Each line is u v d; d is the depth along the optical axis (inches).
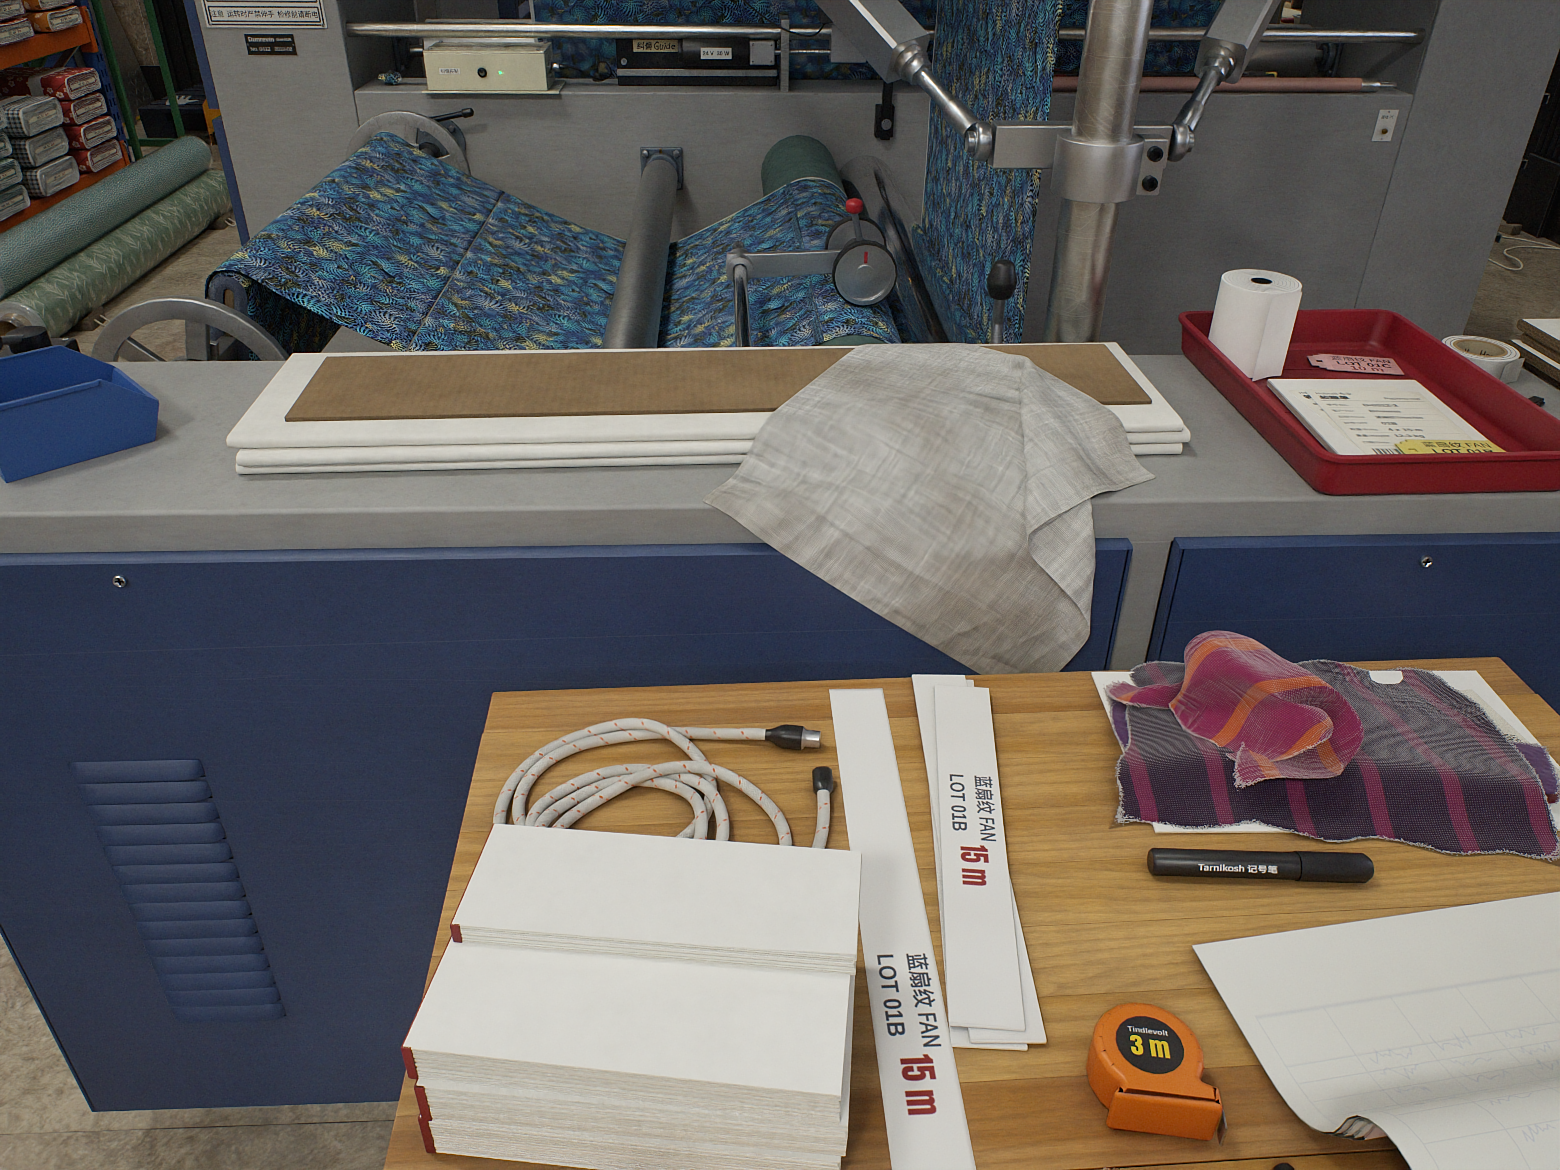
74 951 41.54
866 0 45.31
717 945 21.77
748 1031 20.76
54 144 151.85
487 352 40.45
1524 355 43.02
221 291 50.28
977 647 35.95
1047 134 43.29
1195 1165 21.77
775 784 30.51
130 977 42.40
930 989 25.06
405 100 89.68
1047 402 36.36
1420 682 34.35
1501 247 164.73
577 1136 21.11
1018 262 53.17
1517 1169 19.17
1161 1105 21.71
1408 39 91.50
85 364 38.08
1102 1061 22.40
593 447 35.14
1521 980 25.19
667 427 35.39
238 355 51.79
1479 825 29.11
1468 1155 19.27
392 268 58.18
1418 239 99.28
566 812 29.54
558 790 29.69
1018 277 53.23
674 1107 20.43
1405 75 94.14
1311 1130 22.40
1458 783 29.54
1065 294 43.68
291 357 39.86
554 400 36.63
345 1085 46.34
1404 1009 24.54
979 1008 24.36
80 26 159.20
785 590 34.70
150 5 179.49
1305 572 35.23
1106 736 32.32
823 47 100.27
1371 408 39.04
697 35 88.99
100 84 162.90
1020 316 53.03
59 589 33.53
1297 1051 23.66
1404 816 29.26
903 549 34.12
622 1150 21.19
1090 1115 22.61
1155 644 36.65
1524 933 26.28
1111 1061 22.30
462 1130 21.39
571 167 92.91
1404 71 94.27
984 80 59.53
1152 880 27.81
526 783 30.01
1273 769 29.14
